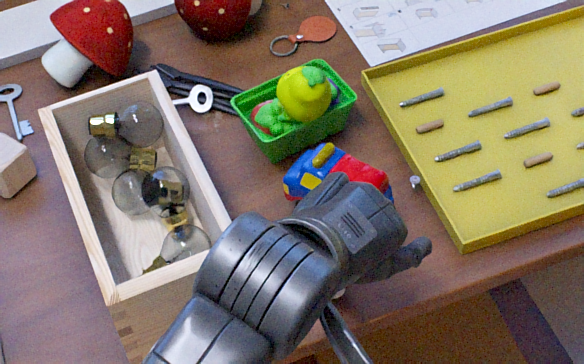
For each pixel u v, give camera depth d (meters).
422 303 0.820
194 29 1.041
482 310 1.414
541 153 0.918
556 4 1.065
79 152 0.901
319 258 0.539
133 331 0.753
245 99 0.936
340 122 0.940
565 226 0.863
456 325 1.399
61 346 0.812
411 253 0.719
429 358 1.366
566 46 1.015
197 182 0.785
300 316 0.516
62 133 0.874
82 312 0.833
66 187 0.791
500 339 1.380
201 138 0.962
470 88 0.982
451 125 0.949
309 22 1.065
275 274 0.522
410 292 0.826
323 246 0.595
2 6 1.122
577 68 0.992
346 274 0.633
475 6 1.070
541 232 0.860
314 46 1.043
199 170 0.791
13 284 0.857
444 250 0.853
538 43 1.020
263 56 1.037
